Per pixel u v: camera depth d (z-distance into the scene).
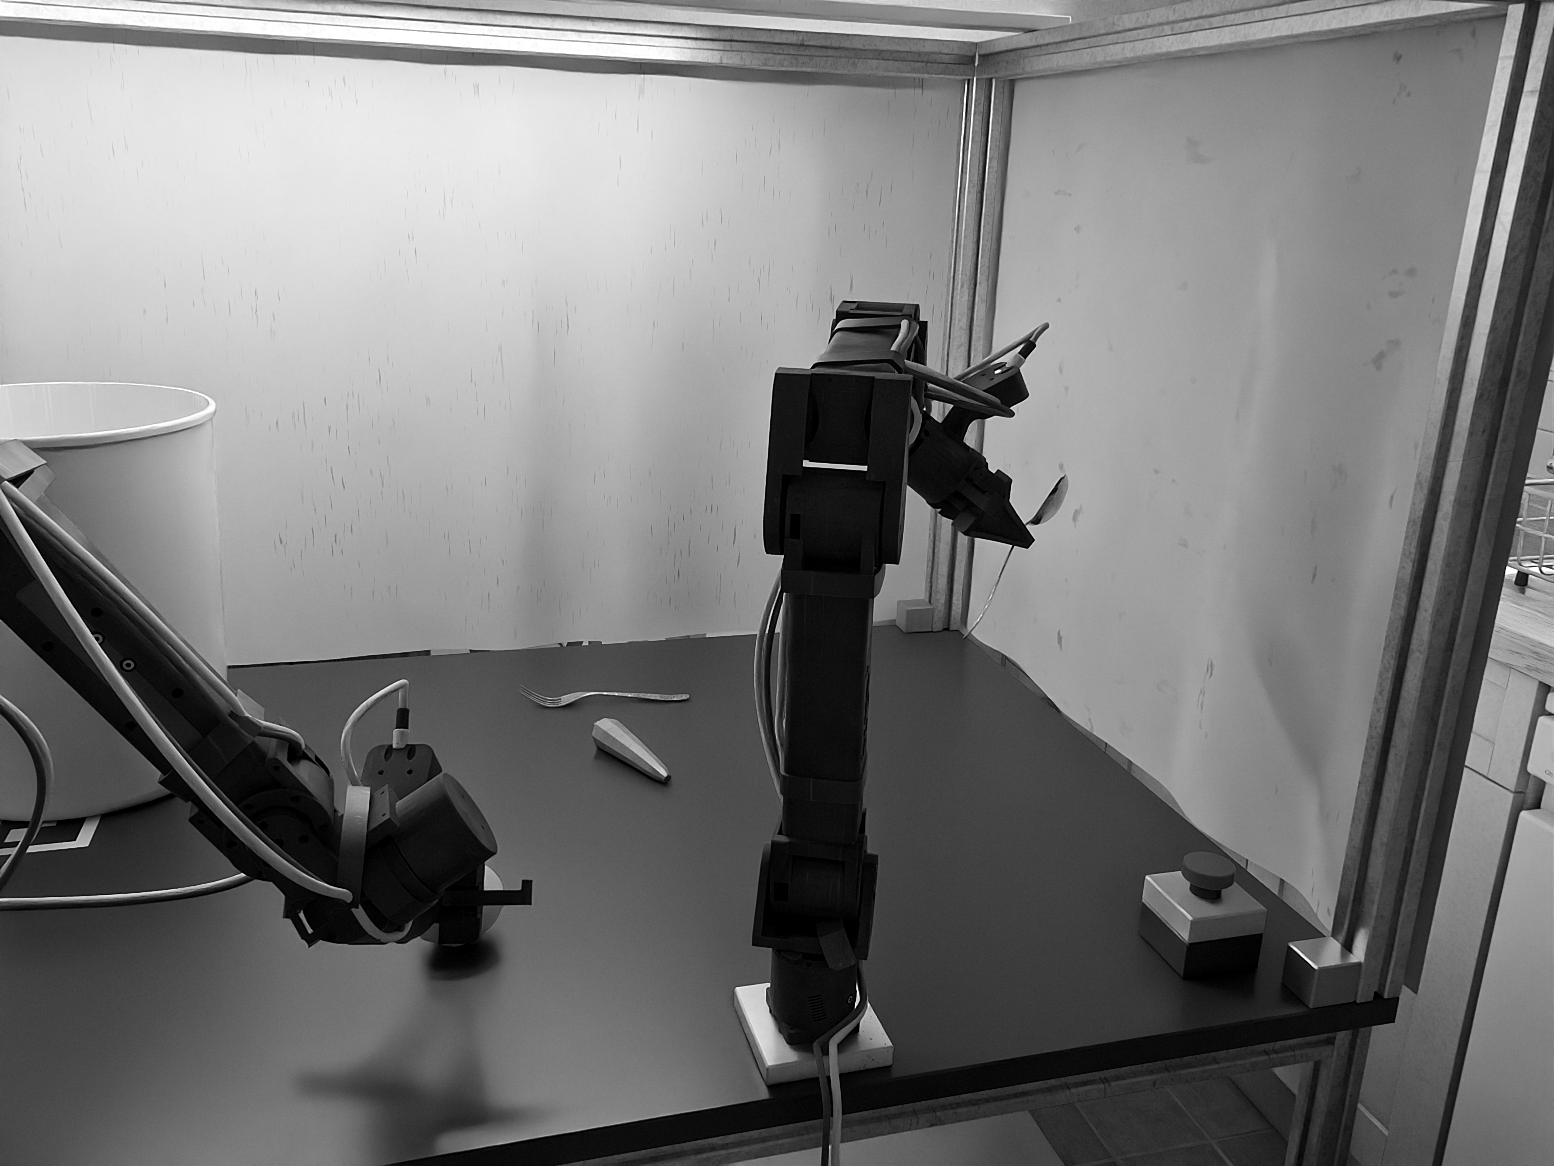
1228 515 1.195
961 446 1.087
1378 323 1.014
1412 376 0.981
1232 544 1.186
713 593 1.713
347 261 1.466
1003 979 1.007
